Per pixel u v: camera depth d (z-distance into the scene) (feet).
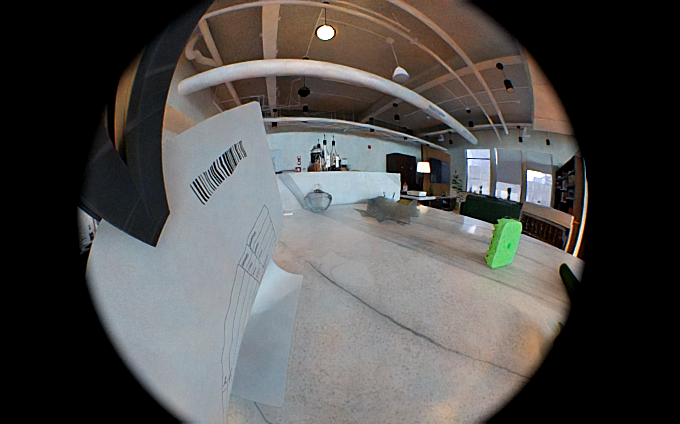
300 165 14.437
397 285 0.668
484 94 4.269
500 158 9.034
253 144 0.206
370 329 0.434
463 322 0.331
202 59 2.056
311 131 13.875
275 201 0.340
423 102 6.853
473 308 0.370
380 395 0.174
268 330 0.415
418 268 0.784
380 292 0.636
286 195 2.691
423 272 0.736
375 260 0.937
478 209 7.115
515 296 0.264
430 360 0.242
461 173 15.628
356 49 4.518
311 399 0.175
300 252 1.087
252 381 0.190
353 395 0.188
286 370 0.264
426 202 13.173
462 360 0.181
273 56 3.903
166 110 2.423
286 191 2.673
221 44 2.054
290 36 3.204
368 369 0.273
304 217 2.149
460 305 0.422
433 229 1.421
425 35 2.145
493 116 6.033
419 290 0.599
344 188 3.042
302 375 0.256
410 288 0.628
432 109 7.307
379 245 1.156
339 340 0.397
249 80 6.215
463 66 2.633
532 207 1.609
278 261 0.949
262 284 0.625
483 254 0.748
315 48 4.430
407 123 15.599
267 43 2.864
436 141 18.588
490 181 11.307
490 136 9.383
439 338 0.313
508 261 0.505
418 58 4.159
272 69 4.063
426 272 0.730
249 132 0.186
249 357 0.278
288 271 0.838
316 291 0.670
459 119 10.232
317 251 1.101
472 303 0.399
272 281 0.681
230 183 0.167
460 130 9.129
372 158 16.885
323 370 0.279
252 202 0.233
